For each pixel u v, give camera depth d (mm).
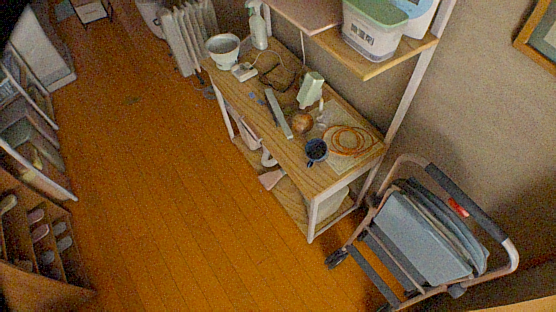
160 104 2160
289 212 1656
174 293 1475
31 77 1955
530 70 587
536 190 726
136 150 1938
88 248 1578
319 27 693
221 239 1634
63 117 2094
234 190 1795
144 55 2471
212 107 2148
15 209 1213
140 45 2550
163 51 2496
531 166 706
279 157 1104
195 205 1738
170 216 1698
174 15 1759
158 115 2102
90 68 2393
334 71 1239
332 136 1139
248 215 1711
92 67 2399
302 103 1170
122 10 2896
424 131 984
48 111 2064
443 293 1421
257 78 1315
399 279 1322
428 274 882
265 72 1319
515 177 766
